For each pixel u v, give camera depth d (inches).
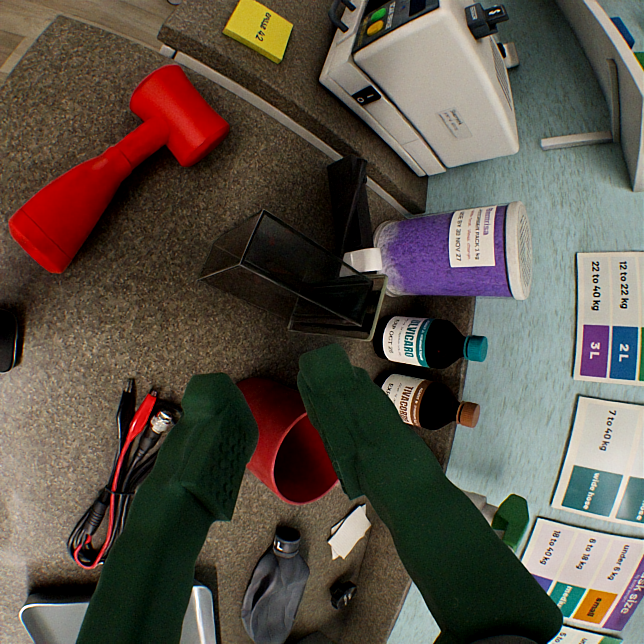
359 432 2.68
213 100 8.19
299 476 8.89
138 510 2.06
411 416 13.45
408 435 2.56
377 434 2.67
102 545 5.98
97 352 6.54
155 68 6.45
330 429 2.73
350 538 14.79
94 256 6.33
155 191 7.38
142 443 7.03
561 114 13.14
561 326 12.53
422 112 12.34
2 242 4.28
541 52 13.89
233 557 9.64
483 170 17.03
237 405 3.41
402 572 14.42
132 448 7.20
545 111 13.96
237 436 3.29
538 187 14.23
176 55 8.13
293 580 10.11
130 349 7.25
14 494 4.16
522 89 15.18
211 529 9.02
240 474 3.13
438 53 8.64
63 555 4.86
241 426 3.46
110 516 6.08
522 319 14.10
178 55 8.15
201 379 3.32
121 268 6.93
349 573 15.65
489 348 15.17
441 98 11.10
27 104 3.84
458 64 8.91
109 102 5.74
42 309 5.34
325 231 12.53
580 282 11.93
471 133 12.88
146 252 7.43
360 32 9.71
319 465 9.16
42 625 3.03
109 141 6.07
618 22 5.76
